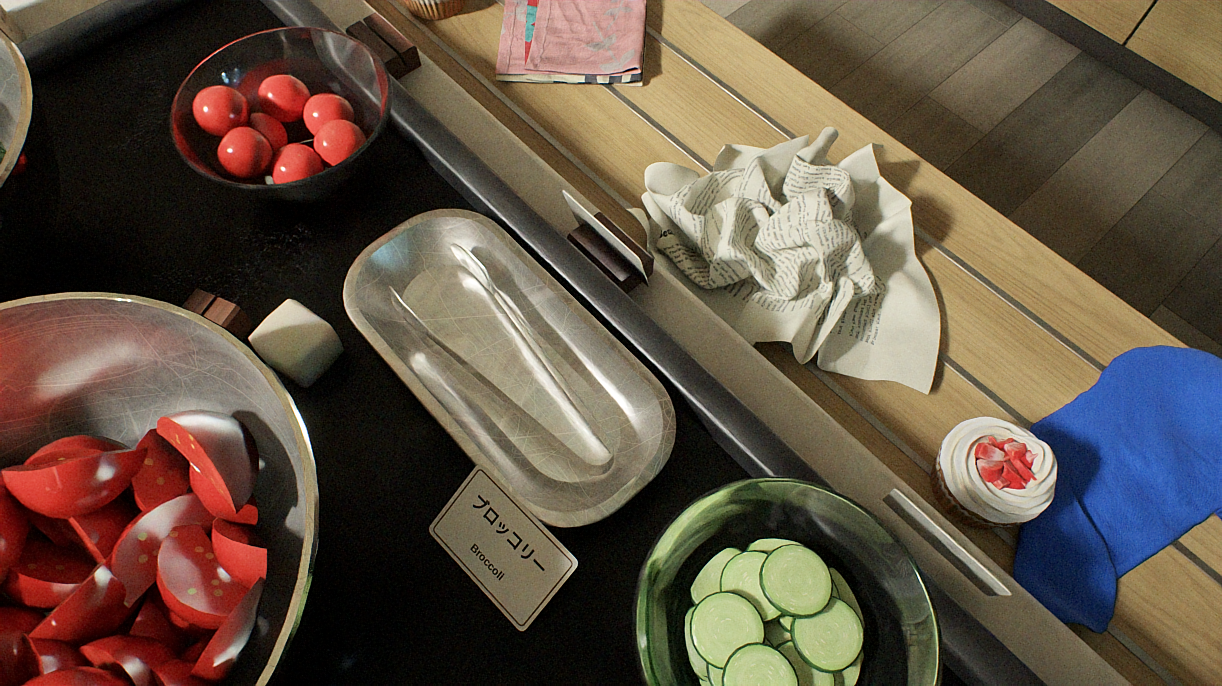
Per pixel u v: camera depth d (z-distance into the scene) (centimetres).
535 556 36.8
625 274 49.2
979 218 60.0
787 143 55.8
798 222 53.2
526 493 38.4
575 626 37.0
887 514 44.1
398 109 50.2
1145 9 153.5
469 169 47.9
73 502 33.4
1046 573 47.0
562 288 43.4
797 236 52.4
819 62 172.8
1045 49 175.0
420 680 35.8
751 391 47.6
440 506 39.6
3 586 33.2
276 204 48.5
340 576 38.0
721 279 54.4
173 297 45.3
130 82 53.3
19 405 36.2
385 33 59.2
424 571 38.1
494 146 56.6
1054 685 40.0
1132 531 48.5
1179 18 150.0
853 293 53.8
